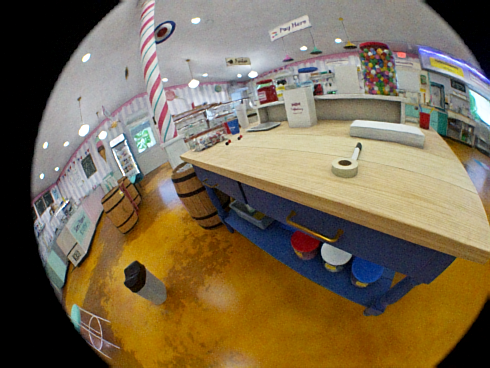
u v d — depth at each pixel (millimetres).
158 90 1011
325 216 307
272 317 653
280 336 542
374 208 190
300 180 298
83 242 1138
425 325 237
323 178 286
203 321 642
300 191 272
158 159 5108
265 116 1083
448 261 124
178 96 4838
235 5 1101
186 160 801
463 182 140
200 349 458
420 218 143
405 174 231
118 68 1227
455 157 216
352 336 436
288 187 290
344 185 253
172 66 2844
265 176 345
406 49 1617
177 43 1798
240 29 2011
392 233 173
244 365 388
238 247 1163
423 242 133
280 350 466
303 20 1457
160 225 1631
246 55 3607
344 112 707
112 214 1326
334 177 281
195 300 780
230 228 1268
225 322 643
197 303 760
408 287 239
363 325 467
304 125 702
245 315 681
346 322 521
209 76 4886
